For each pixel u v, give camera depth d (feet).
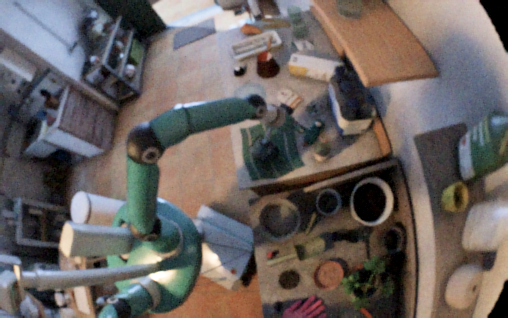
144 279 2.525
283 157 2.649
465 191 0.570
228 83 3.233
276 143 2.725
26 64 4.207
